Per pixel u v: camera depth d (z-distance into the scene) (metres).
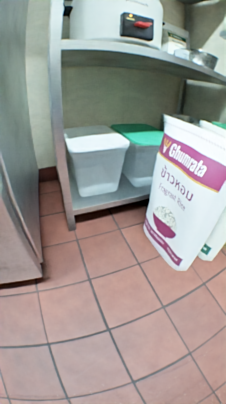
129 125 0.911
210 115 0.876
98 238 0.724
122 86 0.887
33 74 0.671
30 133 0.773
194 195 0.413
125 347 0.370
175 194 0.494
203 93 0.862
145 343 0.378
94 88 0.844
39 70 0.670
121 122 1.035
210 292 0.504
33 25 0.483
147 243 0.708
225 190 0.360
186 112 1.066
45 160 1.001
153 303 0.493
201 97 0.890
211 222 0.428
